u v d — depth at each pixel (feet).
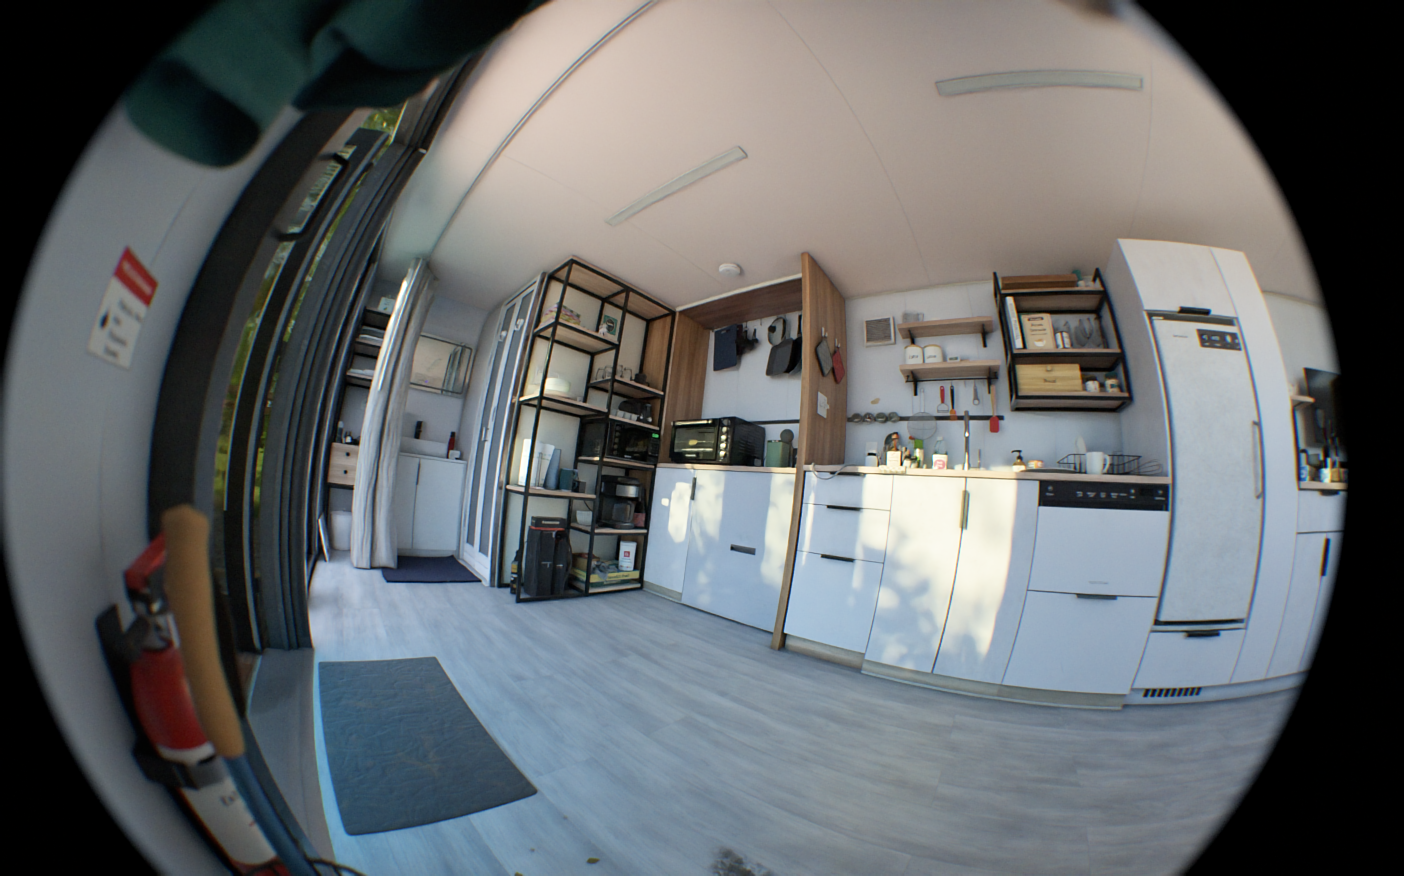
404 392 6.442
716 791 2.107
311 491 5.295
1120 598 2.073
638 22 1.782
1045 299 3.873
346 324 5.575
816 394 5.749
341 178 0.799
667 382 8.616
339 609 3.824
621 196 4.843
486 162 3.826
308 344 2.668
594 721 2.992
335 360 5.512
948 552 3.826
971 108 1.883
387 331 6.089
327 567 5.184
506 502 6.865
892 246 4.986
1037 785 1.265
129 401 0.249
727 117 3.119
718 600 6.812
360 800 1.145
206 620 0.272
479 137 3.339
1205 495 1.296
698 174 4.216
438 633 4.164
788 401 7.826
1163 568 1.702
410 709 2.395
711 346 9.537
